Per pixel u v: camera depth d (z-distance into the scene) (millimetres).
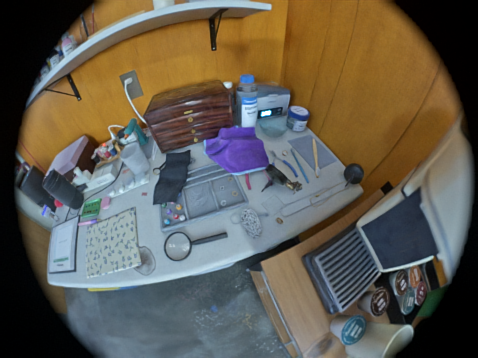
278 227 301
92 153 402
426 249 71
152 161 420
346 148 399
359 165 331
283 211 324
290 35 400
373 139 293
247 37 404
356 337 87
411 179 99
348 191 353
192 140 437
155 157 430
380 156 286
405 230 105
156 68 381
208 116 391
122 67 311
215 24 330
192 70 447
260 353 497
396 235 119
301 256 211
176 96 361
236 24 350
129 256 244
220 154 392
